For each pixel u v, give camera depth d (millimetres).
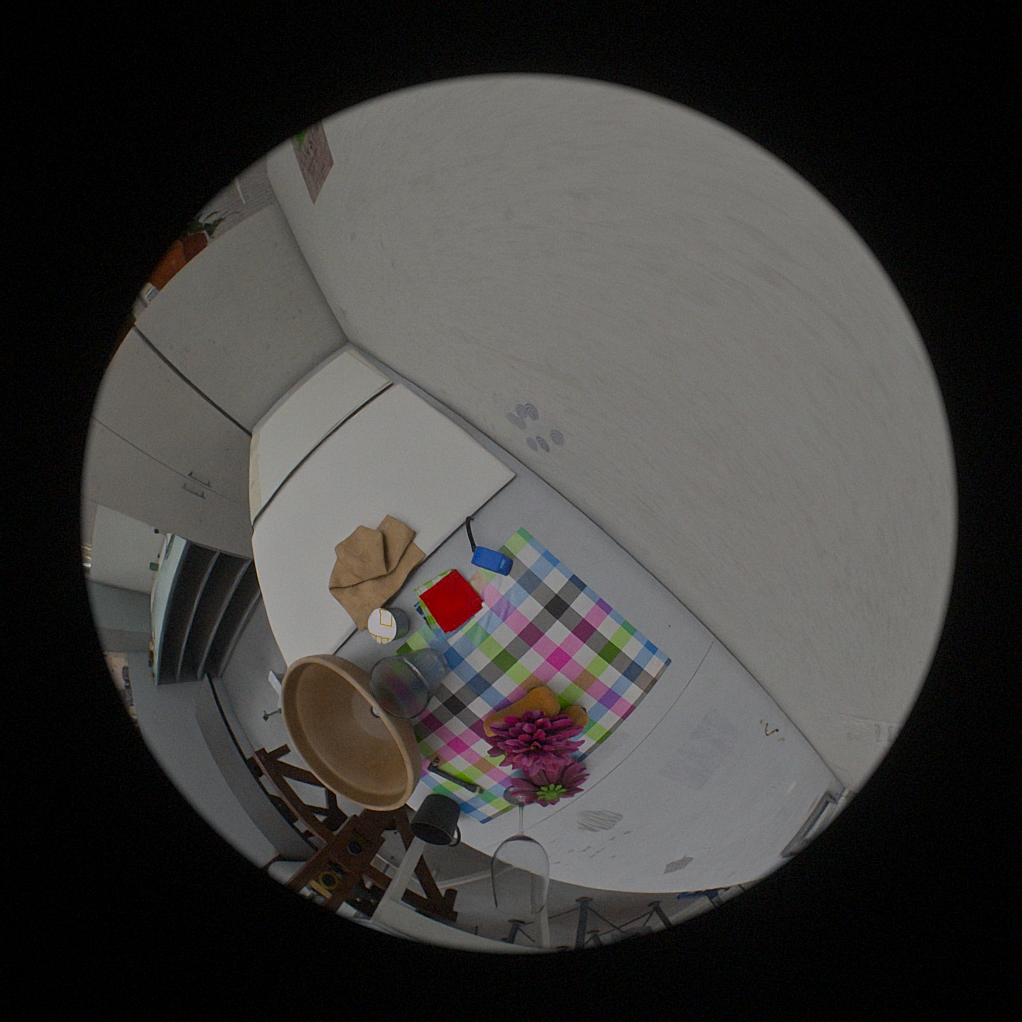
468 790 206
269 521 393
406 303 257
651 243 56
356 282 275
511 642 323
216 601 727
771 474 100
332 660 201
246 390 466
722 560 196
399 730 172
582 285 109
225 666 728
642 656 303
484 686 295
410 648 315
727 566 193
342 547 319
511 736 200
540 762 178
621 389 166
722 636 283
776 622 152
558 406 245
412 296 233
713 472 147
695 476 167
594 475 296
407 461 436
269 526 387
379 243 148
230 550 716
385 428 477
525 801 183
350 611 317
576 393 209
